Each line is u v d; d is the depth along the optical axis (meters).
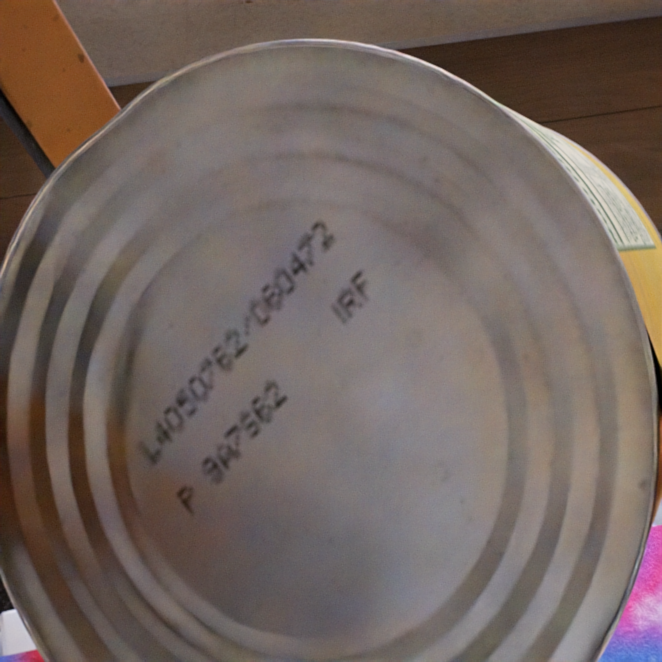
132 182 0.183
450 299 0.175
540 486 0.174
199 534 0.182
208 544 0.182
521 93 2.168
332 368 0.178
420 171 0.175
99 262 0.184
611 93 2.177
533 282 0.172
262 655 0.182
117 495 0.185
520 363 0.173
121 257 0.183
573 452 0.172
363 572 0.178
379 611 0.178
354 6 2.139
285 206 0.179
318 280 0.178
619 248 0.177
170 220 0.181
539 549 0.174
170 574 0.183
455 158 0.174
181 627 0.184
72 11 1.959
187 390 0.182
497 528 0.175
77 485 0.186
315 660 0.180
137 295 0.183
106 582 0.186
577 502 0.173
